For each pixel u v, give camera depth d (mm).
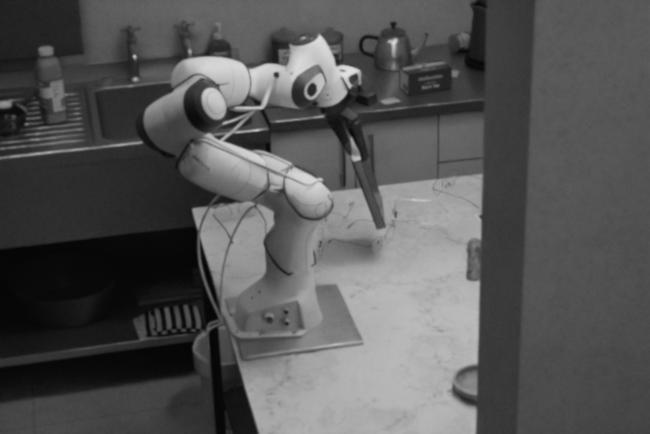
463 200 3729
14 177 3988
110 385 4469
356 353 3029
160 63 4540
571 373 1578
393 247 3488
